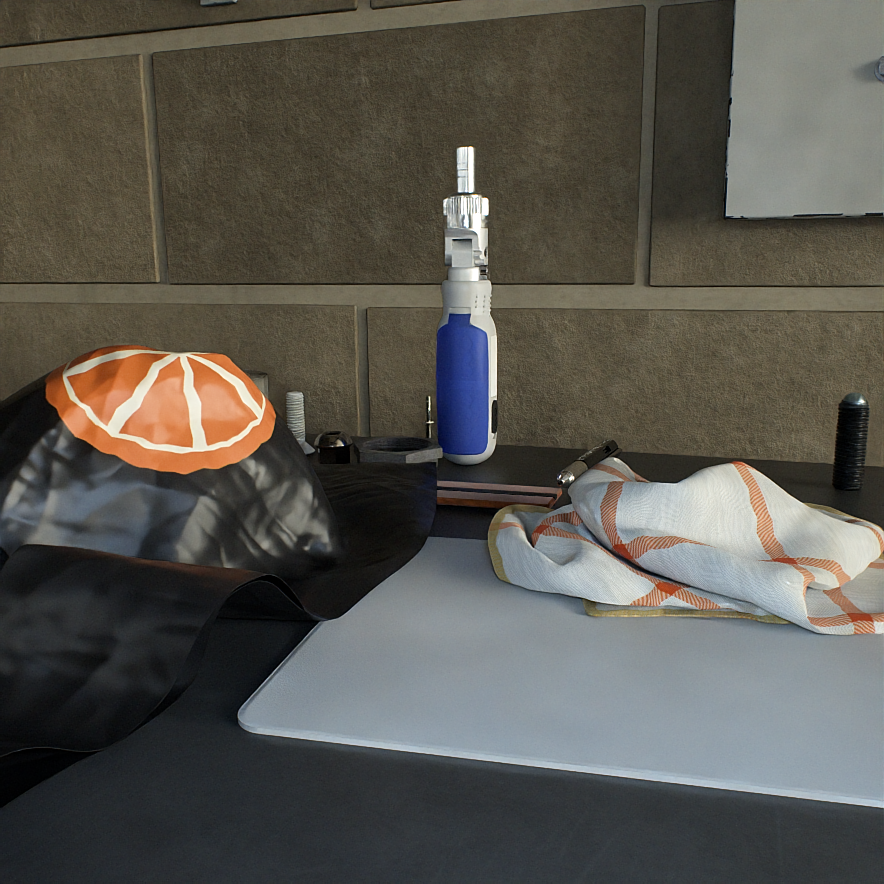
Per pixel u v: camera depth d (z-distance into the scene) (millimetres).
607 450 546
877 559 360
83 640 247
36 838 195
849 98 528
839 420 475
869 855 187
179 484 328
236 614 302
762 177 551
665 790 210
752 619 303
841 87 528
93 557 260
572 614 310
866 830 195
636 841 192
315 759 225
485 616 309
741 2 536
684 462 549
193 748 230
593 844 191
